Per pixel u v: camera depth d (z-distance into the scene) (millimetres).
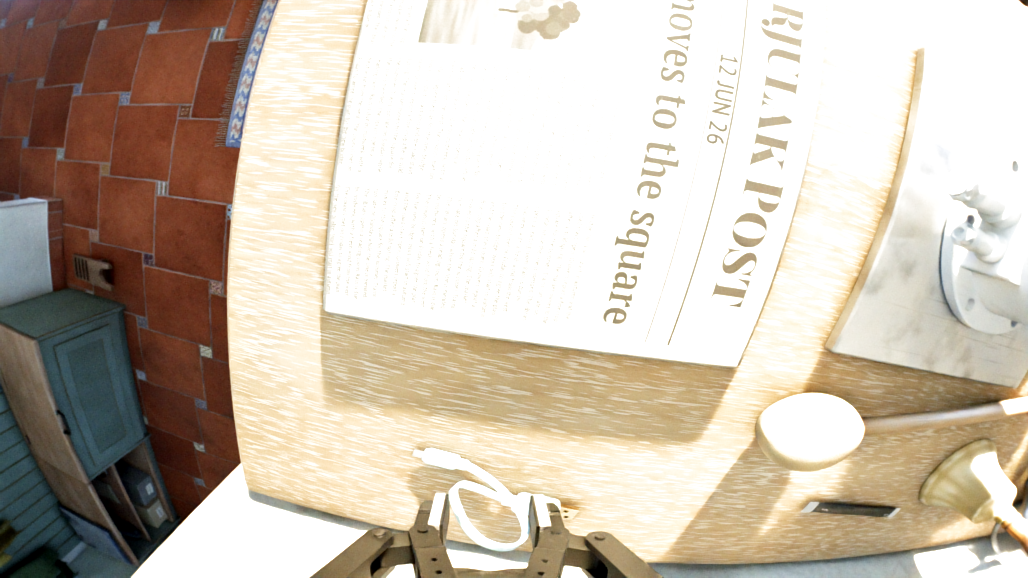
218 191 1227
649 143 168
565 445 229
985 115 136
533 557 146
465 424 230
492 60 162
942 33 132
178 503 1818
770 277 181
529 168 176
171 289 1362
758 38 146
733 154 165
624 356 209
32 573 967
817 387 205
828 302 189
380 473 250
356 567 138
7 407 1114
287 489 266
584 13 152
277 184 196
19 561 990
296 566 229
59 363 1102
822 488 229
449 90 168
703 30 148
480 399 224
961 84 133
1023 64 124
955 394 198
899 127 156
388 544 161
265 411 243
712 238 178
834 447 166
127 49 1079
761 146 163
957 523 239
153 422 1610
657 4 147
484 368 217
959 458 206
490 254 190
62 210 1309
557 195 179
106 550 1371
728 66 153
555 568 138
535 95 166
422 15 157
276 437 249
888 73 147
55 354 1084
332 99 180
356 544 155
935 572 228
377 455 245
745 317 188
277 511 276
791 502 234
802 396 190
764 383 207
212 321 1385
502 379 219
